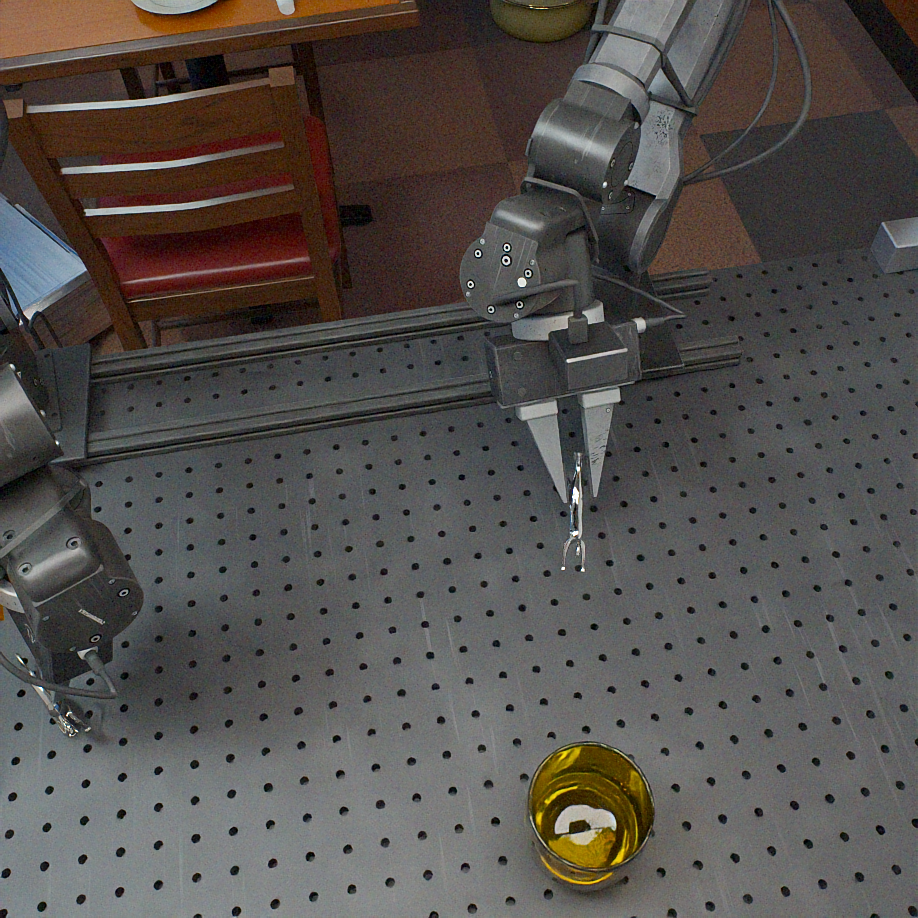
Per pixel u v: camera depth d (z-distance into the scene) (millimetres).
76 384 846
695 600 745
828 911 621
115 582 509
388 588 757
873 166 2381
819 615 735
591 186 624
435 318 886
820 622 732
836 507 788
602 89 623
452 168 2417
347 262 2128
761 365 872
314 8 1506
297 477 817
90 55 1452
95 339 2131
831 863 637
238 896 635
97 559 496
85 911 633
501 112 2535
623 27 633
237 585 762
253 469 823
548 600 748
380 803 675
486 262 617
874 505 788
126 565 526
